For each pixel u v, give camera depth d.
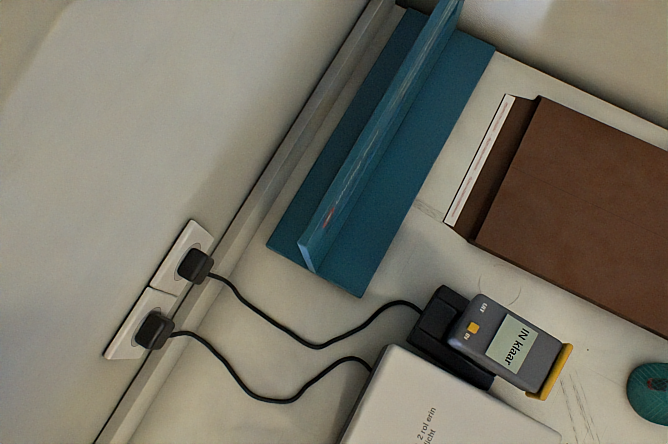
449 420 0.556
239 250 0.737
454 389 0.564
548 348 0.544
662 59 0.714
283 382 0.717
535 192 0.761
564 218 0.751
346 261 0.742
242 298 0.741
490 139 0.800
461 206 0.774
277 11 0.521
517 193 0.762
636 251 0.737
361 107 0.802
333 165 0.779
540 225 0.749
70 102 0.319
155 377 0.670
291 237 0.752
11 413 0.433
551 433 0.551
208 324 0.738
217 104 0.500
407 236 0.766
